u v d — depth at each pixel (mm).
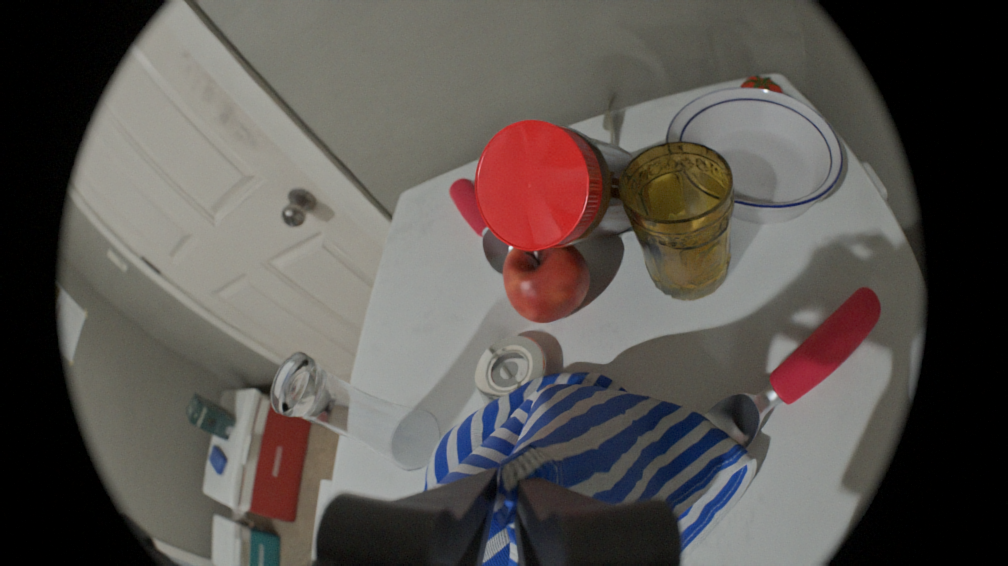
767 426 204
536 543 69
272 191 698
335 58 478
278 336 1260
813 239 247
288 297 1023
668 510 52
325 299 1023
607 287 330
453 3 416
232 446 1328
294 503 1449
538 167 235
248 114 527
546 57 479
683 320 279
